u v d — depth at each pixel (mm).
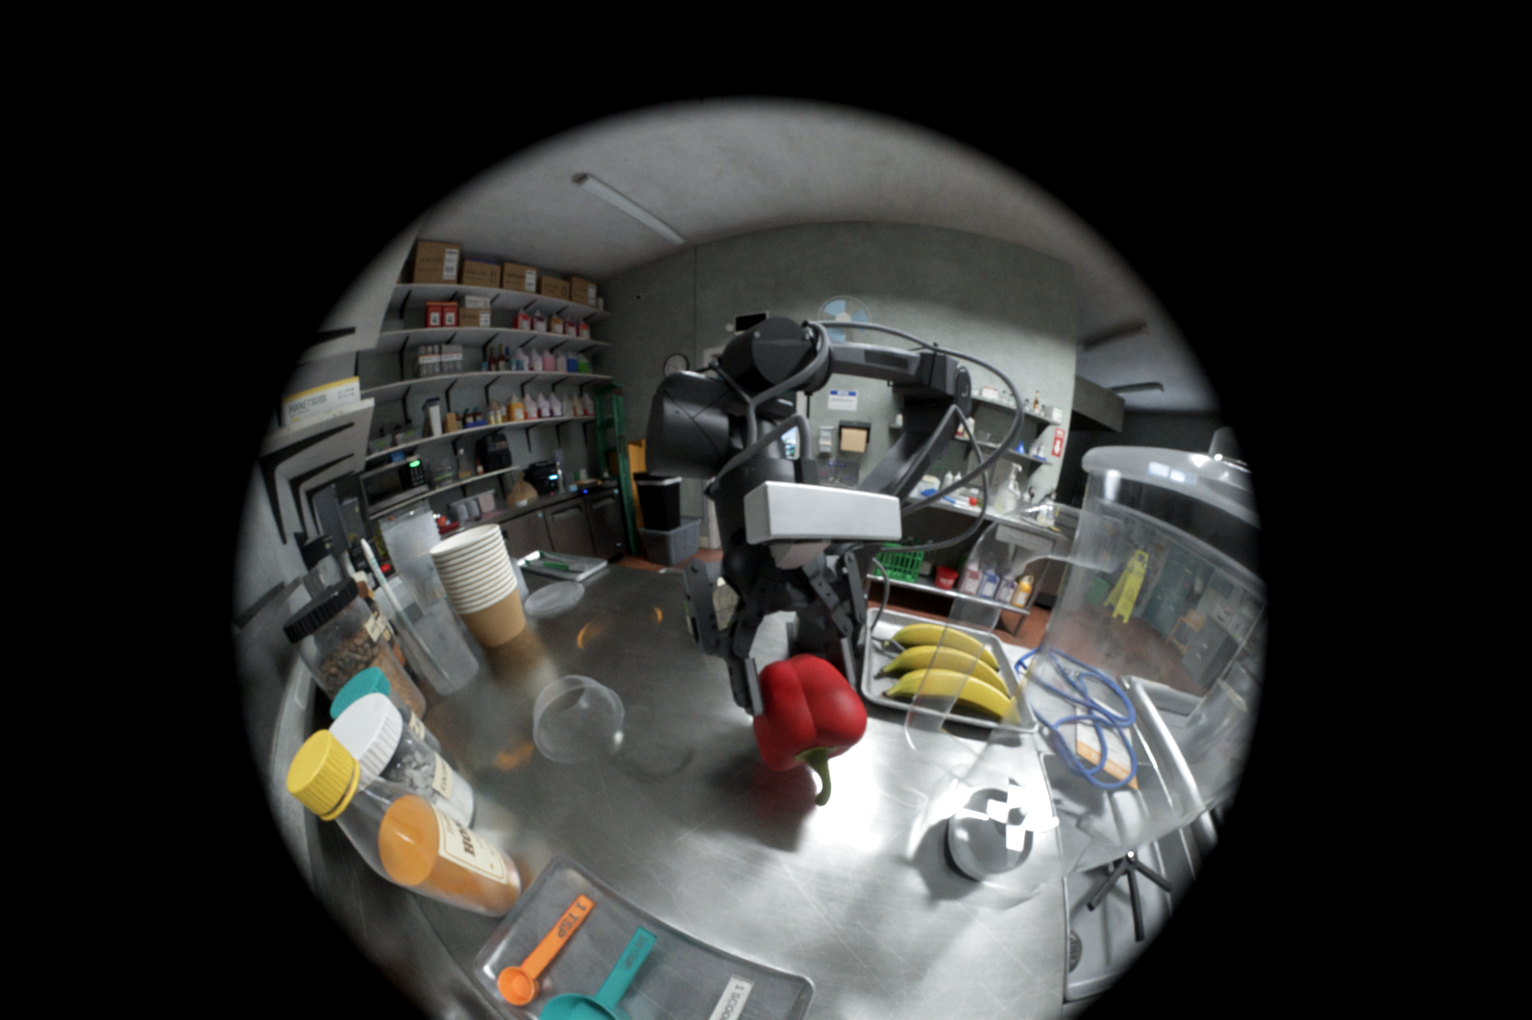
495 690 293
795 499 123
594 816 190
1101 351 1146
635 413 2754
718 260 1572
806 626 351
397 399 921
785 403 193
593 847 168
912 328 1487
